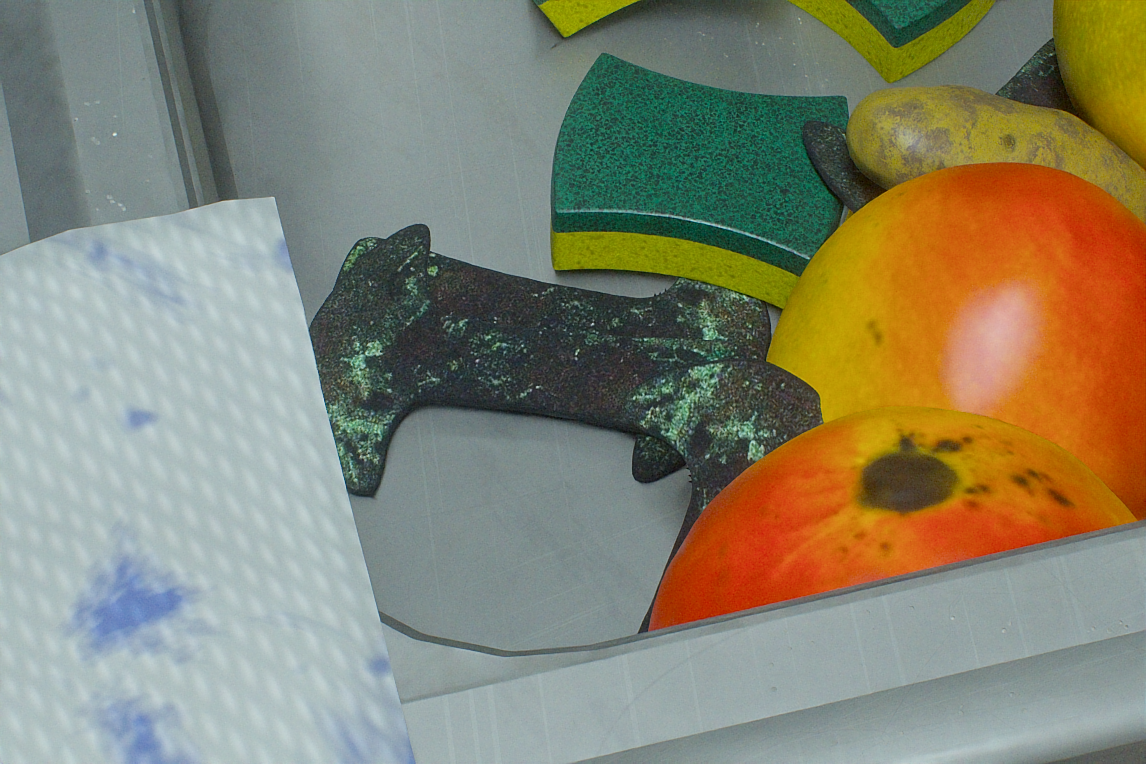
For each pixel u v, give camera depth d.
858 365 0.703
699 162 0.832
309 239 0.854
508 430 0.814
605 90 0.849
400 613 0.779
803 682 0.449
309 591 0.456
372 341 0.822
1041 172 0.722
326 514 0.467
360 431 0.806
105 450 0.473
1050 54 0.885
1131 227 0.712
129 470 0.471
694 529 0.628
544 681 0.449
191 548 0.461
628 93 0.849
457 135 0.878
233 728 0.440
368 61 0.896
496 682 0.449
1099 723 0.443
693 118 0.843
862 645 0.452
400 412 0.810
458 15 0.907
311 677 0.446
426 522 0.796
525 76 0.892
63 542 0.460
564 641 0.774
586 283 0.845
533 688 0.448
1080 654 0.451
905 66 0.887
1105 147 0.803
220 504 0.466
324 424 0.477
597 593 0.783
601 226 0.823
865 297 0.708
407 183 0.867
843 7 0.889
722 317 0.832
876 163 0.787
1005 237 0.698
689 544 0.623
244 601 0.453
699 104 0.847
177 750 0.438
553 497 0.801
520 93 0.888
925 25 0.875
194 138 0.591
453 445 0.811
